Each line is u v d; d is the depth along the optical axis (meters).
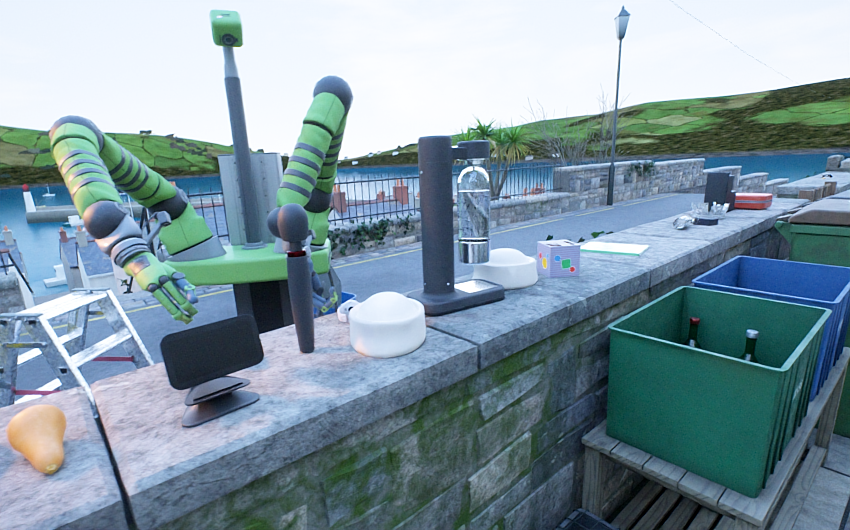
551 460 1.332
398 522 0.946
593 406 1.446
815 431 2.158
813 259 2.027
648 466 1.208
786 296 1.448
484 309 1.185
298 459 0.757
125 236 0.842
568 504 1.456
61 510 0.546
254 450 0.678
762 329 1.445
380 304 0.945
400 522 0.950
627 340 1.234
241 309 1.764
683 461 1.188
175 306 0.815
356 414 0.794
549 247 1.428
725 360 1.060
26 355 2.137
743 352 1.496
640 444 1.271
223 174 1.640
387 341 0.912
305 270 0.916
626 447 1.289
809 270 1.815
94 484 0.589
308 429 0.734
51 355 1.974
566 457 1.389
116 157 1.160
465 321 1.105
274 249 1.529
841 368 1.672
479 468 1.104
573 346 1.300
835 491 1.787
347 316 1.120
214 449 0.649
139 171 1.254
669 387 1.174
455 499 1.057
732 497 1.088
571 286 1.348
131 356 2.386
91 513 0.551
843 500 1.741
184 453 0.641
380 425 0.857
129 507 0.620
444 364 0.923
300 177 1.094
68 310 2.081
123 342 2.325
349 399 0.782
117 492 0.582
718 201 2.583
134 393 0.827
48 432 0.634
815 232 1.992
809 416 1.392
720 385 1.080
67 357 1.987
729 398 1.071
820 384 1.470
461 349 0.957
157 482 0.597
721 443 1.107
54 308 2.079
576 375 1.345
